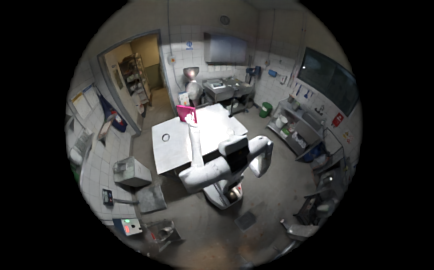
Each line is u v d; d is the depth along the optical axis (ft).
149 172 4.179
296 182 3.653
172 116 8.086
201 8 2.476
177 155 2.948
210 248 1.542
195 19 2.990
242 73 7.728
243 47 4.861
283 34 3.323
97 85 2.110
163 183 4.003
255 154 1.299
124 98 4.582
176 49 3.976
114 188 1.880
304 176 3.769
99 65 1.603
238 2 2.447
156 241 0.796
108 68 2.363
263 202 3.276
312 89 3.614
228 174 1.120
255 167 1.939
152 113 8.447
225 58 5.002
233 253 1.217
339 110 1.985
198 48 4.549
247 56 6.564
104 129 2.473
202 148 3.199
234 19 3.647
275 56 5.079
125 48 5.150
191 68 4.575
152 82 12.848
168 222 2.147
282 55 4.513
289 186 3.603
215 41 3.907
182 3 1.828
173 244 1.467
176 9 2.039
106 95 2.927
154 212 2.663
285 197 3.172
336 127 2.379
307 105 4.393
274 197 3.356
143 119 7.765
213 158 5.356
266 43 5.027
